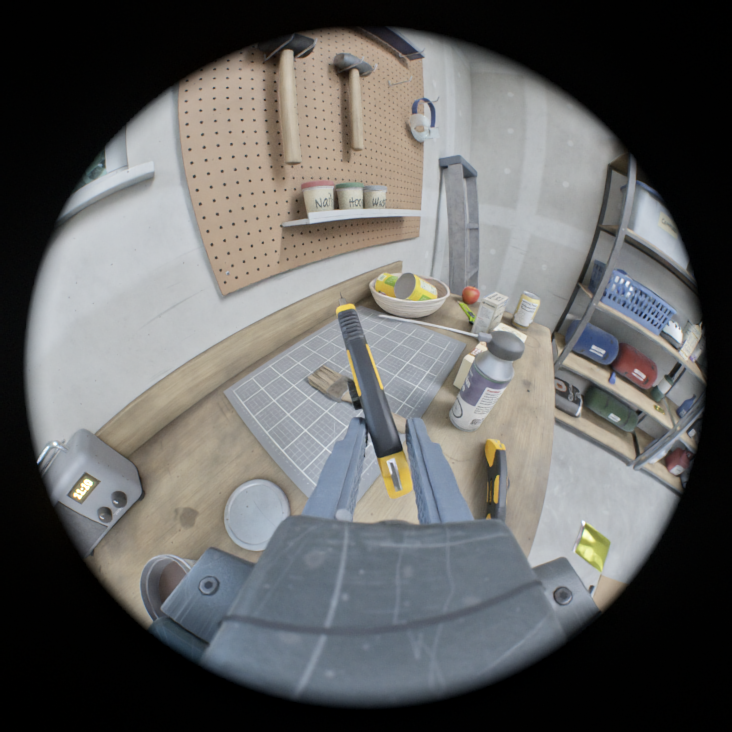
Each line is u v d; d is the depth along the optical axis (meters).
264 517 0.210
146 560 0.126
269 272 0.388
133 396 0.255
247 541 0.184
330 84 0.207
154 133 0.091
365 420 0.127
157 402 0.286
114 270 0.164
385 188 0.420
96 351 0.176
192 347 0.335
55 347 0.102
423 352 0.457
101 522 0.110
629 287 0.506
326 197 0.324
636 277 0.584
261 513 0.213
